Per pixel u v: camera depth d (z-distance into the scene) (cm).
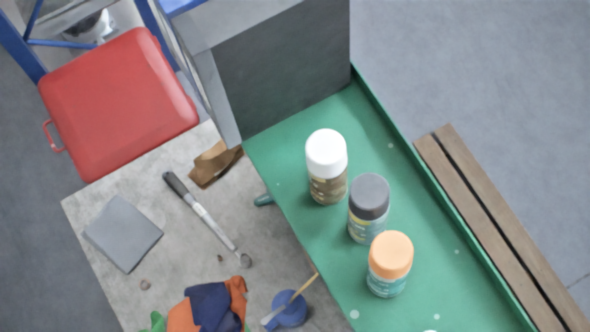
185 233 206.7
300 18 116.5
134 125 242.2
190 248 205.2
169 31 124.4
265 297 199.7
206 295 198.2
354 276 135.4
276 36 117.6
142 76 247.6
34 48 300.6
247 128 140.7
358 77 145.4
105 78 248.3
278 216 206.6
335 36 127.1
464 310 132.2
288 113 144.1
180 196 208.1
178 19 112.9
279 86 132.7
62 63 304.9
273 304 191.3
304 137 144.4
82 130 242.8
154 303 201.0
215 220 207.3
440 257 135.5
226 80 121.6
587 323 269.5
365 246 137.0
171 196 210.3
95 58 251.1
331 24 123.0
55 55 306.3
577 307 271.6
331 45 129.2
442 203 137.7
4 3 271.3
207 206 208.7
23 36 253.1
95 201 211.2
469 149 293.7
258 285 200.9
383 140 143.3
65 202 211.7
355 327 132.5
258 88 129.4
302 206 140.1
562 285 274.5
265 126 143.9
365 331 132.1
